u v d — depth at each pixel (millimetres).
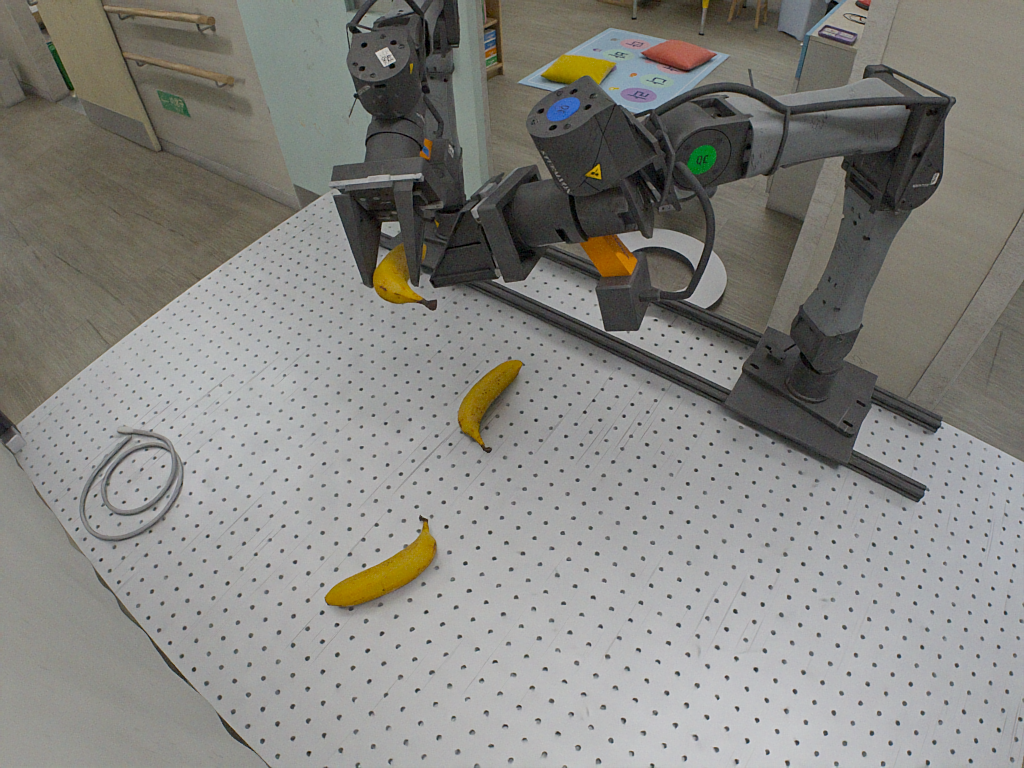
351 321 988
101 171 2952
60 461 816
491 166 1854
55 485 788
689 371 870
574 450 813
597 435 828
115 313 2163
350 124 1854
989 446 785
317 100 1870
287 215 2525
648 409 854
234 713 604
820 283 684
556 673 625
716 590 678
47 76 3637
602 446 816
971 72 826
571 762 564
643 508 753
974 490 740
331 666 633
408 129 580
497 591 689
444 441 829
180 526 748
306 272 1077
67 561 613
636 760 563
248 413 869
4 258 2481
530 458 807
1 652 275
